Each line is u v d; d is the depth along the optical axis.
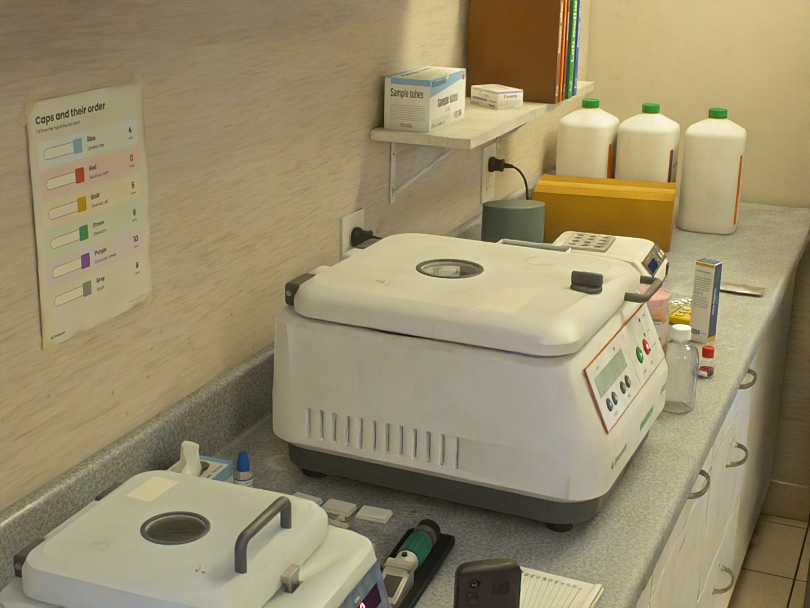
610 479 1.546
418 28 2.298
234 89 1.728
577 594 1.419
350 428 1.621
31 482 1.434
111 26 1.454
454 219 2.617
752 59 3.249
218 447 1.779
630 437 1.620
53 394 1.449
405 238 1.869
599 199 2.845
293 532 1.184
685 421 1.918
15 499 1.411
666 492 1.685
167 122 1.588
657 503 1.654
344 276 1.676
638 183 2.978
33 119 1.348
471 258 1.771
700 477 2.143
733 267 2.738
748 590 3.174
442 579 1.459
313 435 1.648
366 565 1.216
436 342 1.551
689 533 2.112
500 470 1.546
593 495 1.523
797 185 3.292
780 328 3.151
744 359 2.192
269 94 1.820
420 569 1.472
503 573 1.186
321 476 1.708
